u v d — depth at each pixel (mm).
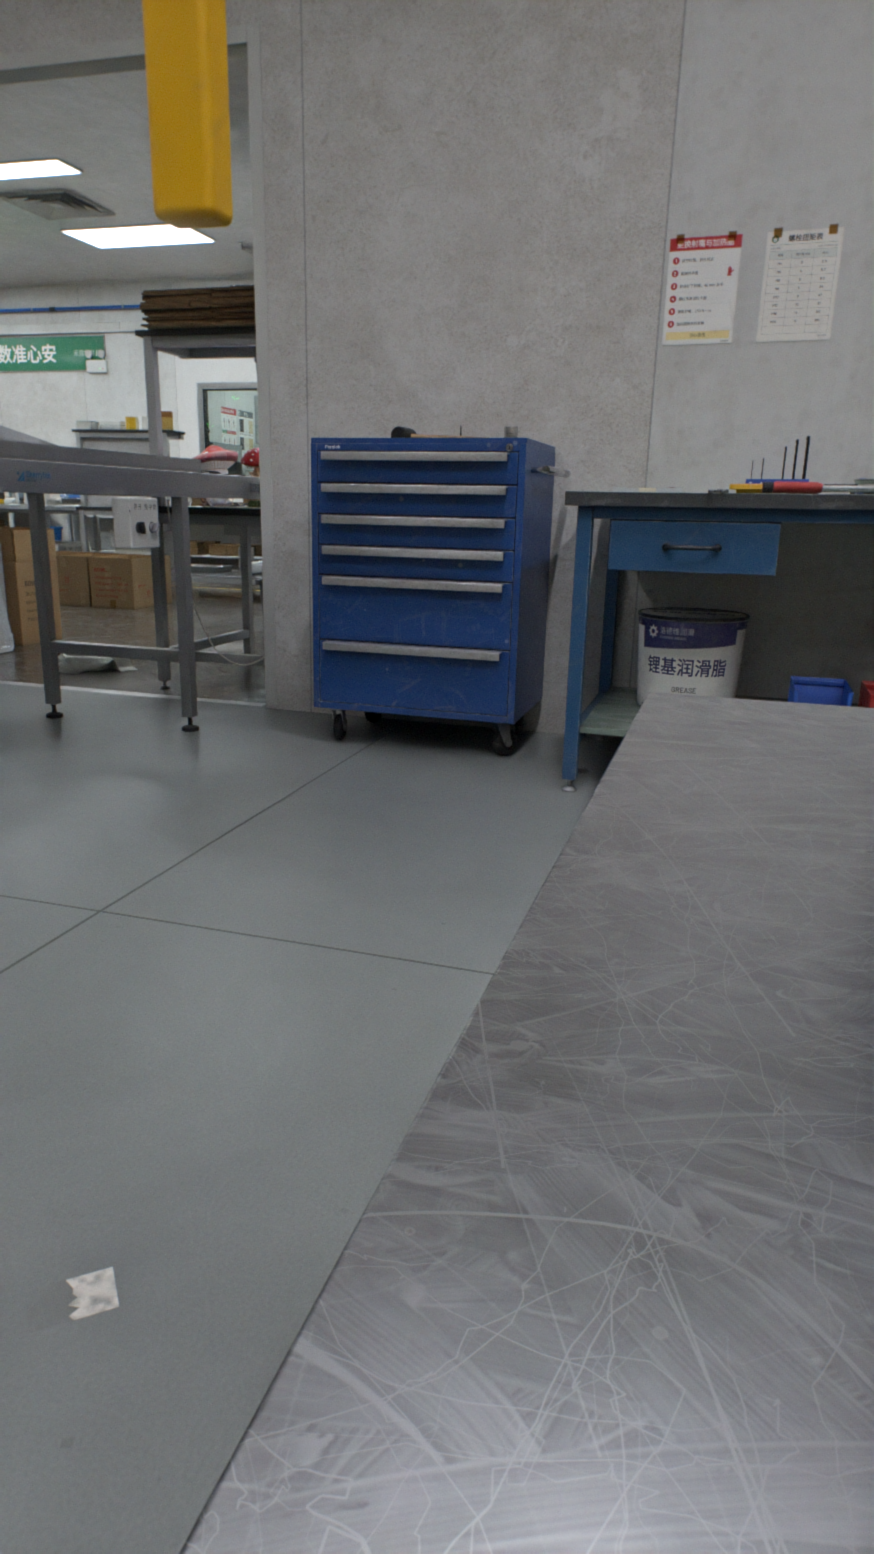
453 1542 159
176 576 3288
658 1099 276
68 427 11702
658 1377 189
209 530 11480
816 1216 232
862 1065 295
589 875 442
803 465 2956
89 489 2763
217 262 10057
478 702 3075
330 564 3111
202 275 10654
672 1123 265
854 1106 275
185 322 3700
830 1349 196
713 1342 197
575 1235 224
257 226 3385
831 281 2920
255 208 3372
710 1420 180
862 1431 179
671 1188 240
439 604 3035
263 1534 159
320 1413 180
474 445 2884
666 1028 313
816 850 481
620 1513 164
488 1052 297
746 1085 284
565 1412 181
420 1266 214
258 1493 166
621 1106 272
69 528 11929
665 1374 189
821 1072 291
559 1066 291
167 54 954
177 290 3667
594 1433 177
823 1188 242
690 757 657
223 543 11138
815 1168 249
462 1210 231
